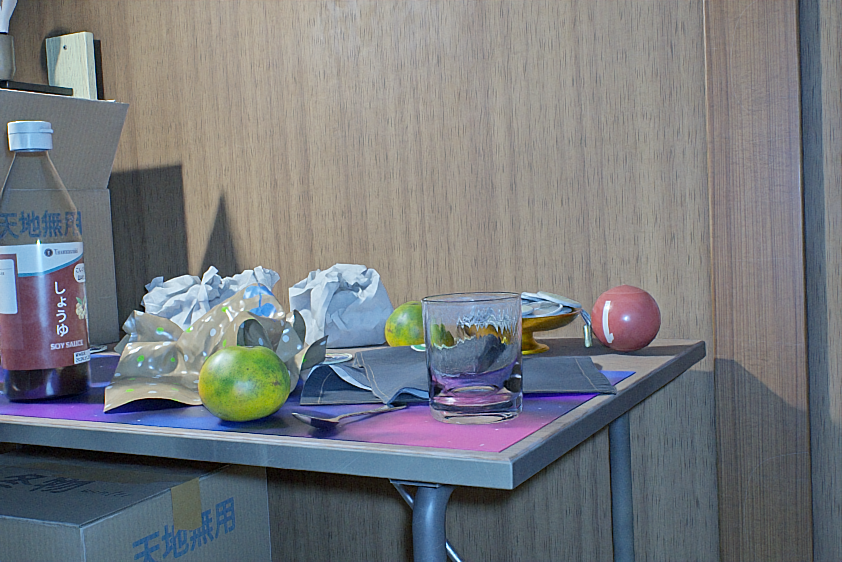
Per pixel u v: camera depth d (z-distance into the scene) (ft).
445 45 4.700
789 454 4.051
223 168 5.386
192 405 3.157
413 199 4.846
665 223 4.272
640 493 4.417
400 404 2.949
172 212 5.581
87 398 3.390
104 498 3.971
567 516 4.591
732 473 4.166
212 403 2.802
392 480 2.577
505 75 4.568
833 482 4.030
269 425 2.785
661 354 3.755
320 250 5.127
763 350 4.068
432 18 4.722
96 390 3.551
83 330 3.452
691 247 4.227
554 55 4.449
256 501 4.609
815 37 3.933
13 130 3.372
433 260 4.820
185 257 5.561
